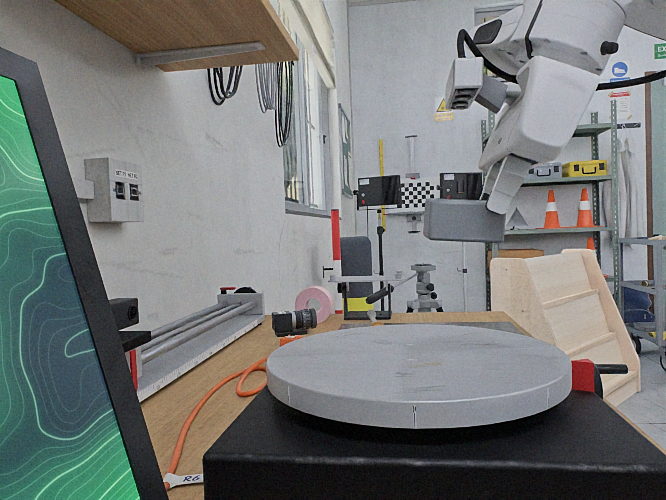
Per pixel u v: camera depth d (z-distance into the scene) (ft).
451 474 0.858
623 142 13.276
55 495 0.503
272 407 1.156
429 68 13.902
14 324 0.517
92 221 2.238
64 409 0.546
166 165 3.004
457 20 13.741
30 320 0.538
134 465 0.621
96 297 0.646
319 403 0.969
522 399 0.926
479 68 1.391
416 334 1.451
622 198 12.963
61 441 0.530
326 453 0.906
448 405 0.892
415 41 13.924
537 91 1.211
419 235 14.140
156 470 0.658
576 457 0.853
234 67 4.011
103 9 2.136
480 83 1.393
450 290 14.084
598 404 1.094
